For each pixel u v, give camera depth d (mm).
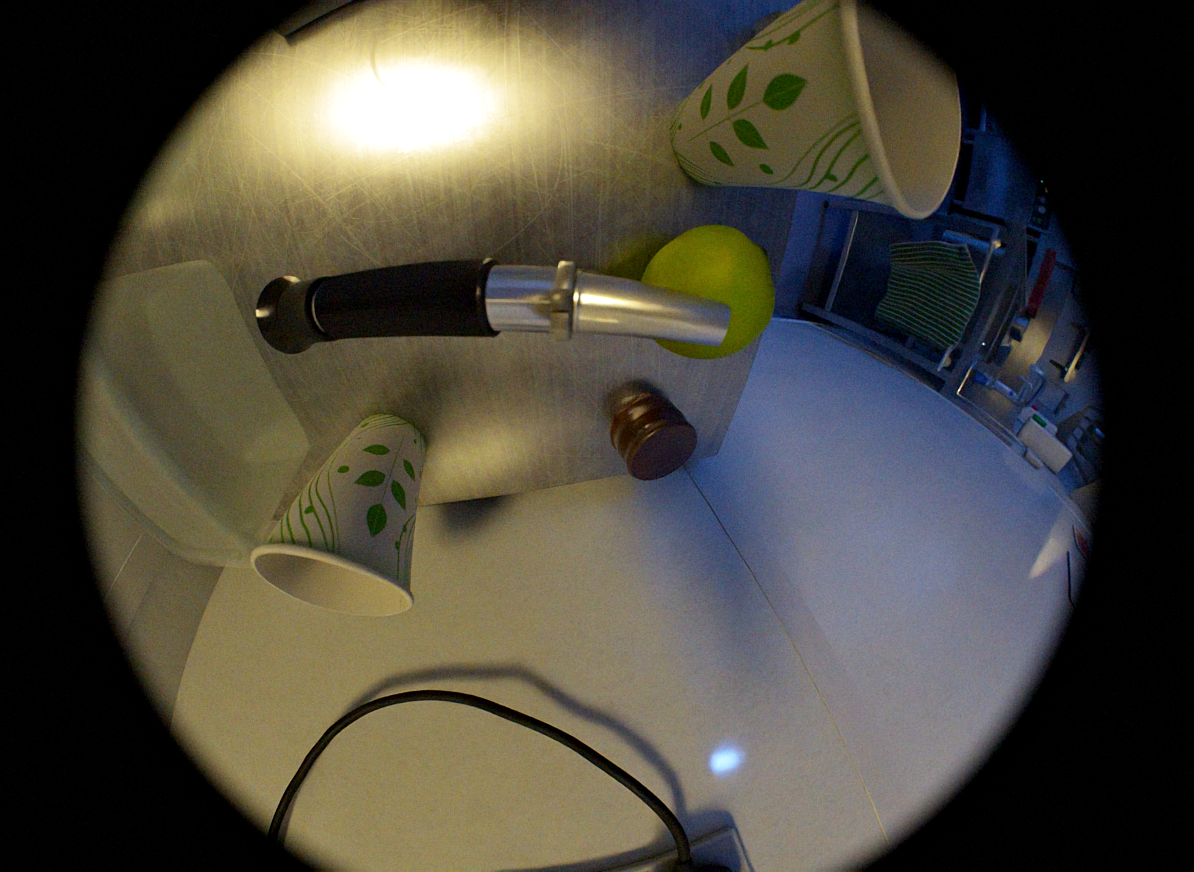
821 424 372
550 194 101
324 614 147
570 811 73
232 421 110
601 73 65
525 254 118
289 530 68
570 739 100
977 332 368
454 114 67
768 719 106
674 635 162
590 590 192
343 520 84
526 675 140
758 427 363
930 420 399
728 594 183
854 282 894
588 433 205
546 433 195
